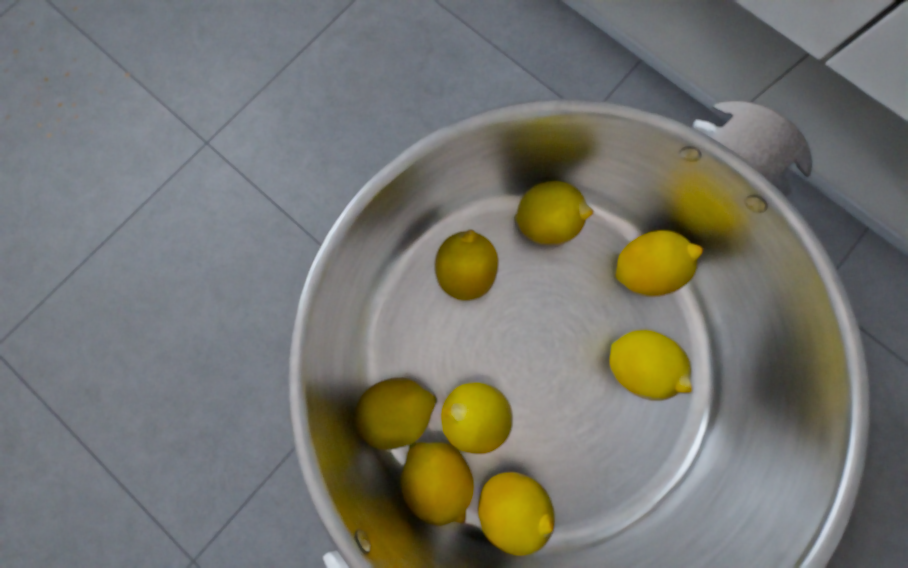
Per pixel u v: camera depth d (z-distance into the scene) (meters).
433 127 0.431
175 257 0.411
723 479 0.326
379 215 0.302
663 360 0.324
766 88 0.383
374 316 0.396
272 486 0.377
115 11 0.456
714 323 0.380
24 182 0.425
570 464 0.374
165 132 0.432
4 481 0.379
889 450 0.378
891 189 0.370
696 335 0.391
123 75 0.443
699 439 0.373
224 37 0.450
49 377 0.393
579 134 0.307
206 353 0.396
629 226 0.407
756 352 0.330
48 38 0.451
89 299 0.405
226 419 0.386
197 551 0.368
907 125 0.323
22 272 0.410
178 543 0.370
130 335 0.399
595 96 0.436
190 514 0.373
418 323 0.395
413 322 0.395
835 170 0.392
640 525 0.356
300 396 0.250
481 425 0.316
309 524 0.371
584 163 0.349
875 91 0.264
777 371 0.308
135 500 0.376
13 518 0.374
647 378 0.327
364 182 0.422
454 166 0.322
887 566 0.363
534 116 0.282
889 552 0.364
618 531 0.360
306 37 0.449
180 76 0.443
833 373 0.262
